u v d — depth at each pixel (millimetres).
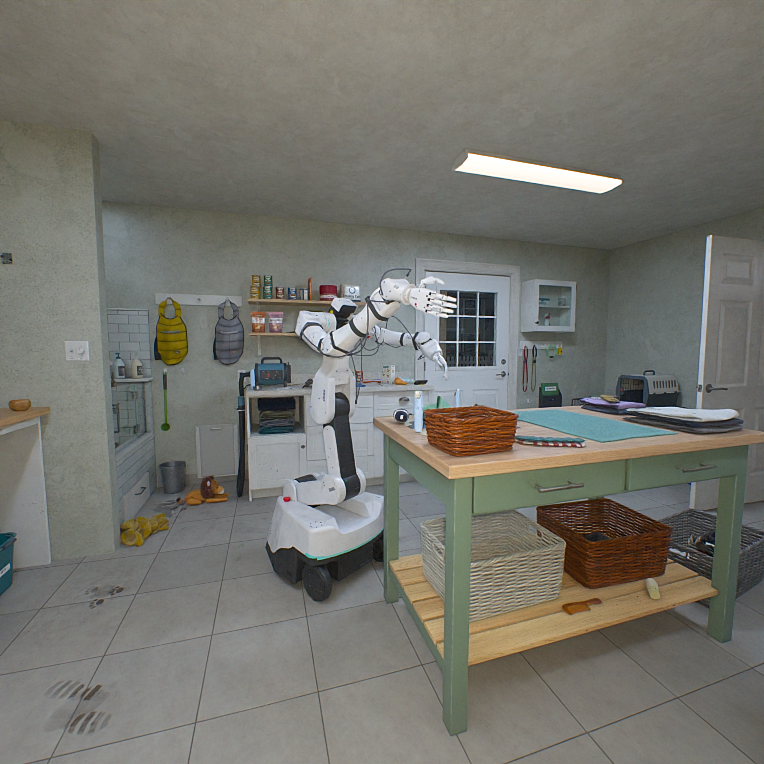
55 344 2098
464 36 1446
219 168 2517
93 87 1717
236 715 1253
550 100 1823
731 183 2722
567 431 1478
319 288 3494
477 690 1348
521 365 4347
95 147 2123
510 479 1165
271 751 1139
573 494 1243
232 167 2504
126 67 1596
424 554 1648
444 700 1217
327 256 3616
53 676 1395
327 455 1986
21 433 2049
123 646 1544
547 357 4444
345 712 1266
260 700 1308
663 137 2135
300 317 1722
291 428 3149
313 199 3053
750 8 1305
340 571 1899
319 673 1421
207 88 1735
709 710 1259
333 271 3643
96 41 1456
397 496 1784
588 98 1805
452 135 2131
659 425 1572
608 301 4648
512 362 4291
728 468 1462
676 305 3869
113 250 3105
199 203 3124
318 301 3378
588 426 1578
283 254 3498
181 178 2661
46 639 1576
